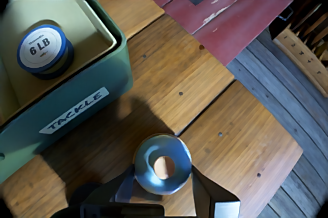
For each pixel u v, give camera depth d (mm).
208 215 124
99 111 222
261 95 1059
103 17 148
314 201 911
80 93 146
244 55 1122
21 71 161
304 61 1062
